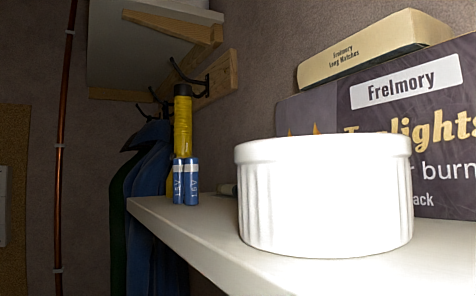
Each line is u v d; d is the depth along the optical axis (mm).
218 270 121
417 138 170
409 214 116
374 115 197
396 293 70
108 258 931
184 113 399
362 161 107
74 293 857
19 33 893
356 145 106
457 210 146
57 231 836
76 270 874
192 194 285
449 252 97
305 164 109
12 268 766
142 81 952
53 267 828
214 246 129
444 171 154
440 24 182
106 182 971
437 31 178
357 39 202
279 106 294
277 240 111
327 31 333
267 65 442
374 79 199
